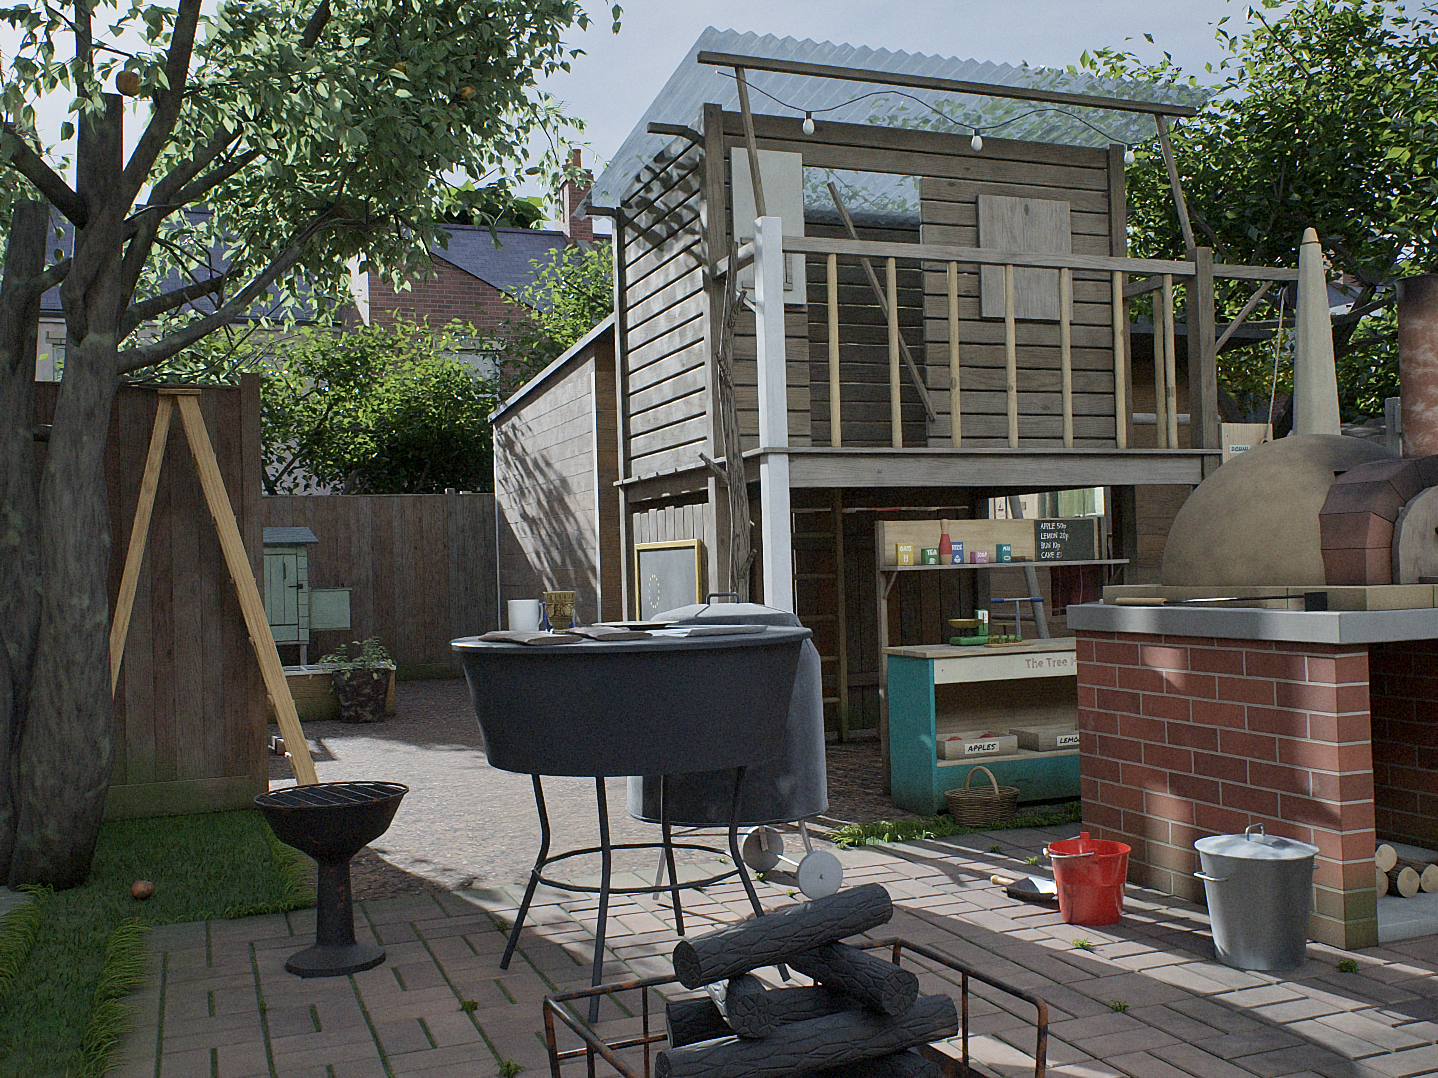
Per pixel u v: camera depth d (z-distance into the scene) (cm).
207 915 409.0
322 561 1295.6
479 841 524.1
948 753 550.3
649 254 704.4
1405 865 393.6
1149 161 1298.8
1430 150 1118.2
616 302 753.1
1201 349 642.1
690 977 211.1
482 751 786.0
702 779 400.8
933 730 542.4
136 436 599.2
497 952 370.4
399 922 404.9
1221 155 1362.2
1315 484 395.2
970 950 359.0
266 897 443.8
